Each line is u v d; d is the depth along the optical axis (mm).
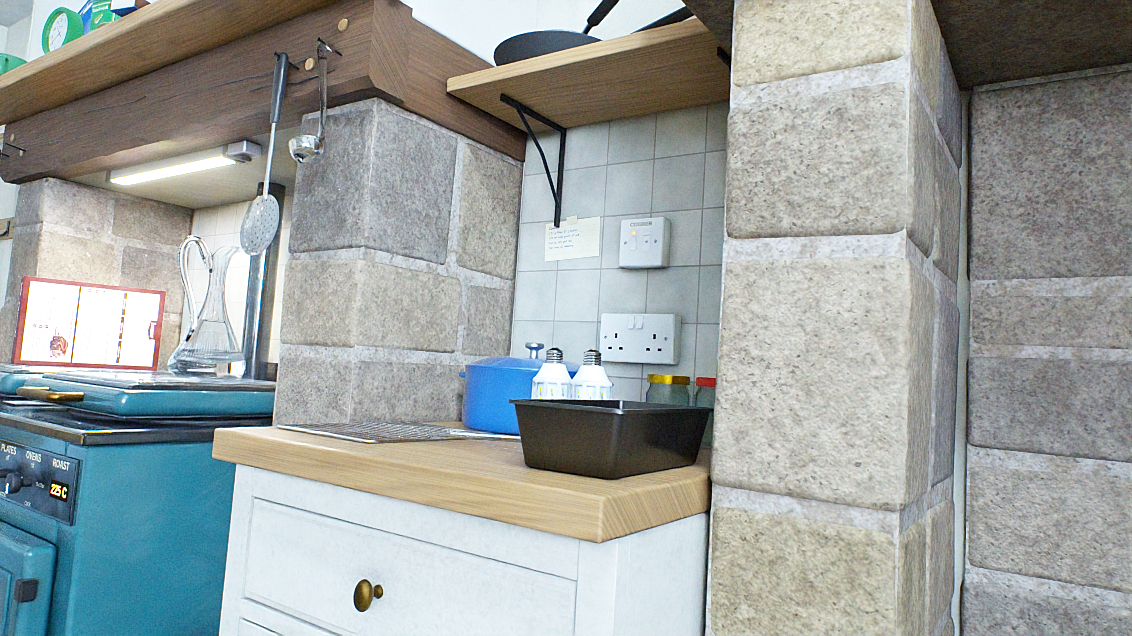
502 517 661
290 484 896
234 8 1246
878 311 686
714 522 758
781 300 740
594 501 608
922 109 731
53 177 1917
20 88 1715
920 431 734
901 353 674
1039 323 940
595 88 1225
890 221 688
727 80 1158
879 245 696
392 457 764
